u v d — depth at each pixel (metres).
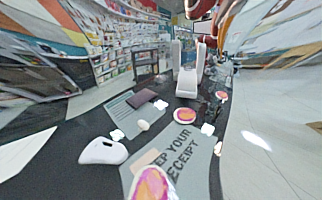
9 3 2.231
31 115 1.820
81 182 0.208
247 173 0.916
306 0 3.893
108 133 0.313
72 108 1.901
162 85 0.640
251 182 0.881
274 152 1.109
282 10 4.027
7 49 1.861
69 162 0.241
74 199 0.196
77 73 2.785
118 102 0.492
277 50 3.929
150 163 0.225
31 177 0.240
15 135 1.487
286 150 1.153
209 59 0.730
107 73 2.886
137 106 0.431
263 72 3.921
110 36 3.945
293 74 3.379
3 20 2.230
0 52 1.853
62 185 0.214
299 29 3.948
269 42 4.195
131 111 0.435
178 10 6.072
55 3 2.405
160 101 0.498
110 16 3.681
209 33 0.786
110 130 0.328
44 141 0.293
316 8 3.808
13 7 2.244
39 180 0.232
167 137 0.317
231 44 2.967
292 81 2.866
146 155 0.251
